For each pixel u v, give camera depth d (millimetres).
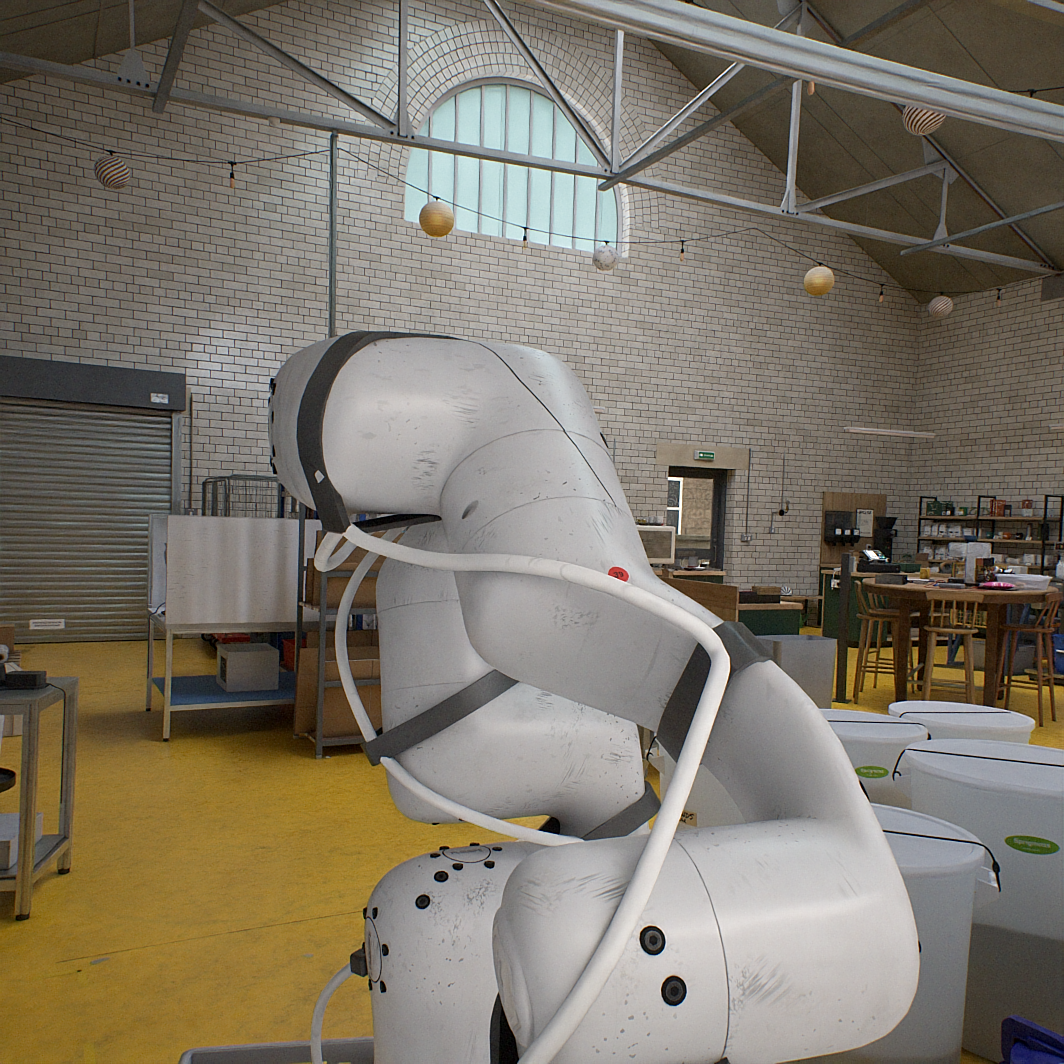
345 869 4126
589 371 13144
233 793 5180
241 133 11183
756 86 13052
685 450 13838
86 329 10630
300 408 457
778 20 11978
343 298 11728
